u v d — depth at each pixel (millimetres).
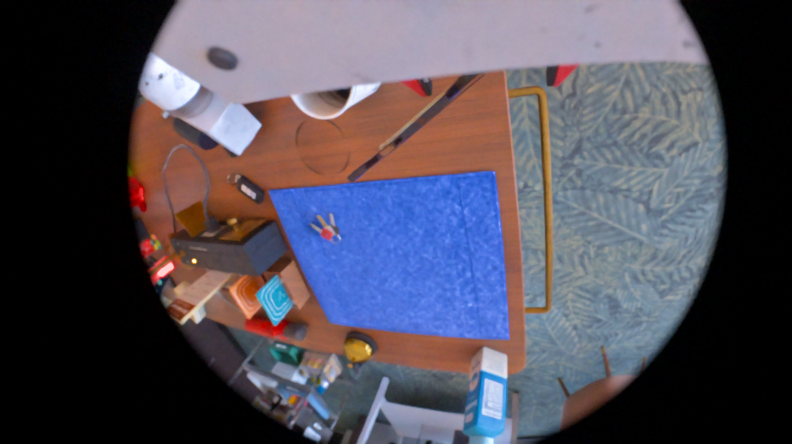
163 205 656
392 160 418
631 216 1235
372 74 50
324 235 500
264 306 495
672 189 1137
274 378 1702
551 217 443
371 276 520
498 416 403
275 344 2066
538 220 1365
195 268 732
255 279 567
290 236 537
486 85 344
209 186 542
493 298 467
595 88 1080
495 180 384
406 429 2262
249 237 481
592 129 1143
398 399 2456
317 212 492
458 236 435
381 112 393
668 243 1232
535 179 1290
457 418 1926
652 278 1323
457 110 365
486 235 422
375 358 644
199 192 578
